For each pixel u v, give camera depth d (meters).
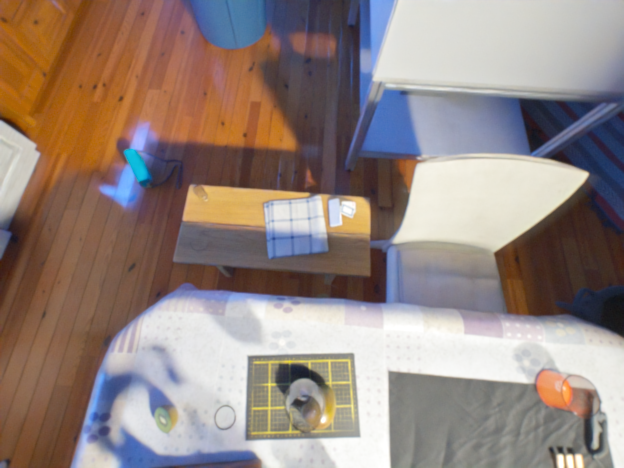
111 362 0.726
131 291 1.520
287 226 1.170
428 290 1.052
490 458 0.676
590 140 1.857
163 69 2.018
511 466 0.672
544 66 0.976
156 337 0.754
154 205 1.682
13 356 1.412
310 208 1.194
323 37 2.136
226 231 1.166
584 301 1.433
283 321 0.766
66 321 1.468
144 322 0.760
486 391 0.722
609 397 0.721
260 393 0.713
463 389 0.723
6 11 1.615
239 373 0.730
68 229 1.628
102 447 0.671
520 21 0.842
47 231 1.623
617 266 1.593
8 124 1.854
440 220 0.999
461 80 1.053
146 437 0.683
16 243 1.598
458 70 1.014
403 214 1.680
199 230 1.166
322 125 1.879
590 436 0.687
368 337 0.759
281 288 1.534
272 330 0.763
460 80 1.054
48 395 1.359
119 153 1.793
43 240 1.605
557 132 1.875
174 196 1.702
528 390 0.724
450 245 1.134
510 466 0.672
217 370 0.732
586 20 0.827
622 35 0.860
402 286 1.059
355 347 0.753
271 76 2.008
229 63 2.043
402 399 0.714
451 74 1.032
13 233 1.617
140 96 1.939
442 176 0.845
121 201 1.687
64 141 1.817
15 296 1.505
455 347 0.755
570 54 0.928
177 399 0.710
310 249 1.141
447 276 1.067
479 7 0.814
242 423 0.695
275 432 0.687
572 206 1.709
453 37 0.902
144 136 1.836
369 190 1.729
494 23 0.853
